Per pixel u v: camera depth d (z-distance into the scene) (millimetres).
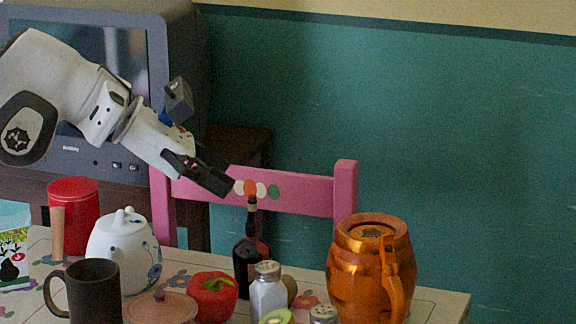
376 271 1674
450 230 2360
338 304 1719
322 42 2310
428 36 2229
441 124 2284
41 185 2248
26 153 1539
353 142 2365
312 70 2339
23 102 1517
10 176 2267
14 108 1518
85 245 1945
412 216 2378
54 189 1924
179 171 1549
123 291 1801
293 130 2402
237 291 1733
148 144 1561
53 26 2059
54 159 2166
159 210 2016
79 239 1936
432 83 2260
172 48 2016
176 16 2018
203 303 1701
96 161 2133
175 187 2001
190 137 1632
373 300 1687
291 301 1781
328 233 2460
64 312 1746
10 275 1837
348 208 1893
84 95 1534
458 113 2264
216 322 1733
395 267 1654
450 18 2201
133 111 1572
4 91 1527
